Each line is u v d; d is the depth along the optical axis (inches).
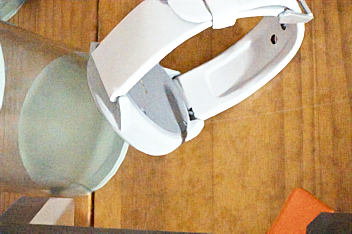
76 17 16.23
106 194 14.98
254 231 13.11
